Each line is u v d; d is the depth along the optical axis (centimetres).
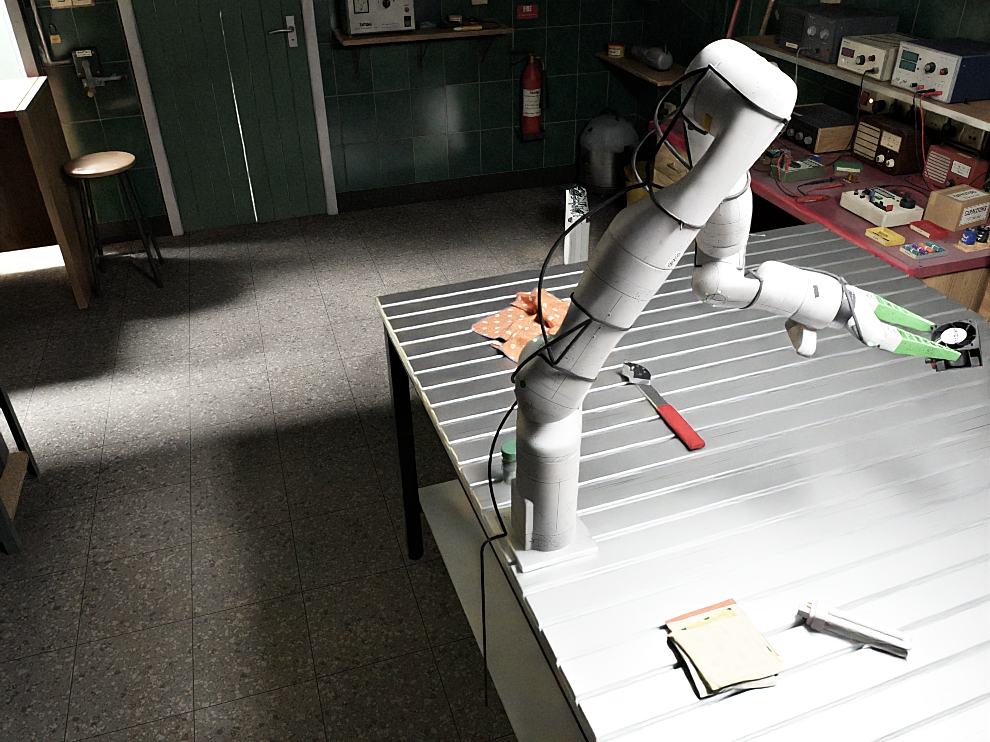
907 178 272.9
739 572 117.2
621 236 91.8
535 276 199.6
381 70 428.8
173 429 289.6
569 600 113.2
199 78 402.6
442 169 468.8
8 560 235.6
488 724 190.0
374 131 444.7
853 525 125.0
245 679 201.0
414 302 188.8
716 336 174.2
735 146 82.9
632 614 111.0
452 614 217.9
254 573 231.0
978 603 112.9
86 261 384.4
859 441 142.7
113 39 381.5
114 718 191.7
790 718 97.2
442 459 273.8
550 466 110.7
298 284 386.4
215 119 415.2
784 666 103.4
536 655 178.8
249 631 213.6
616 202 471.6
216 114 414.1
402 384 201.4
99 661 205.6
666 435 144.9
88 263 388.1
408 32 399.7
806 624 109.1
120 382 316.0
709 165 84.3
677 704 99.0
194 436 286.0
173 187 425.3
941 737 94.4
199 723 190.6
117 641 210.9
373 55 423.5
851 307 108.0
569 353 99.2
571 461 111.7
